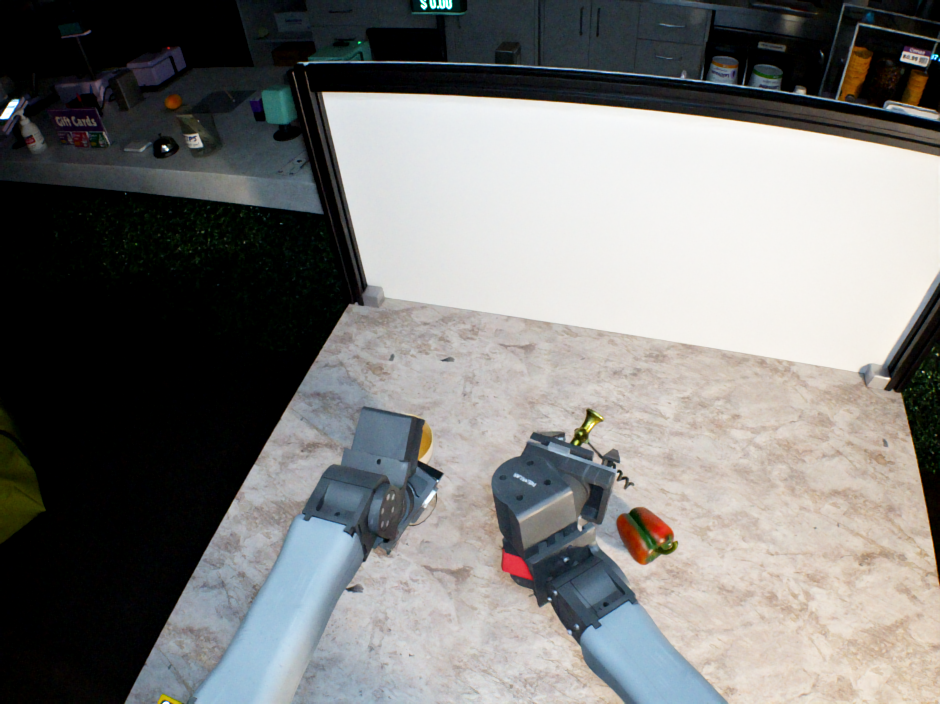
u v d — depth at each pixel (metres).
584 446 1.044
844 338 1.056
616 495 0.971
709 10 2.378
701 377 1.132
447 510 0.976
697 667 0.765
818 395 1.076
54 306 2.600
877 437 0.995
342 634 0.840
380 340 1.268
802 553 0.863
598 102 0.839
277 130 1.714
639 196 0.980
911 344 0.978
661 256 1.057
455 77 0.875
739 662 0.761
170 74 2.148
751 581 0.843
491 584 0.881
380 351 1.245
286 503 1.004
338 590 0.441
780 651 0.763
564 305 1.220
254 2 3.240
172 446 1.975
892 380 1.042
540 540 0.491
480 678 0.784
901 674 0.708
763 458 0.993
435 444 1.071
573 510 0.493
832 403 1.060
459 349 1.232
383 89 0.924
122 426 2.051
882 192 0.826
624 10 2.518
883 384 1.059
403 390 1.166
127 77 1.966
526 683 0.774
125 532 1.743
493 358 1.208
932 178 0.777
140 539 1.724
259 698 0.347
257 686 0.354
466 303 1.300
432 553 0.924
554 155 0.971
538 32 2.749
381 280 1.324
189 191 1.645
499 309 1.284
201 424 2.036
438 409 1.127
